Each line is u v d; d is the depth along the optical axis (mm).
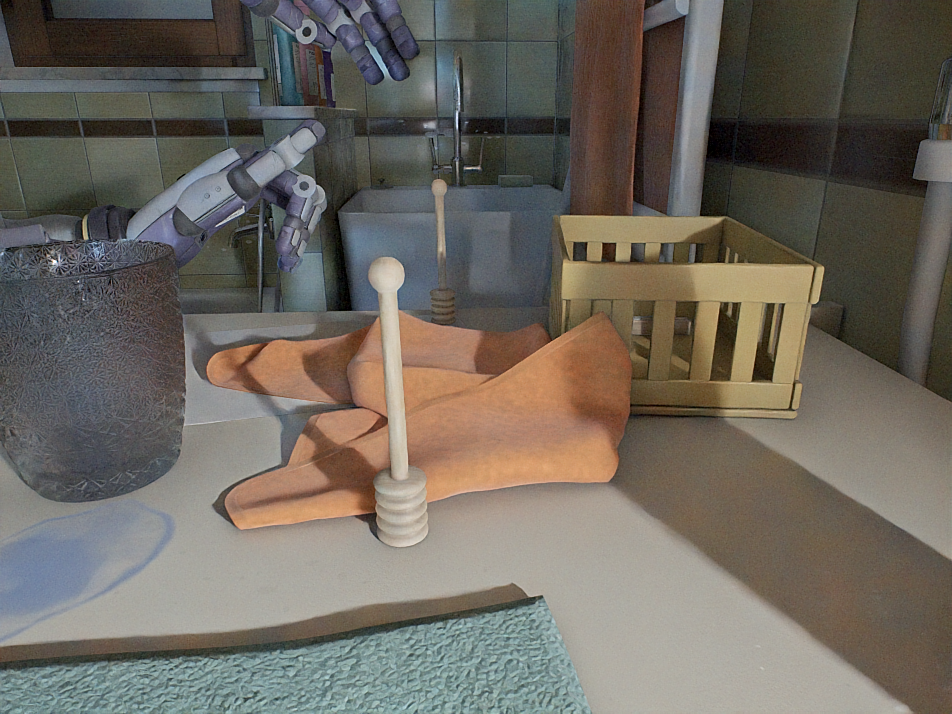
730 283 330
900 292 500
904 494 285
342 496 268
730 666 196
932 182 396
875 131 524
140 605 222
